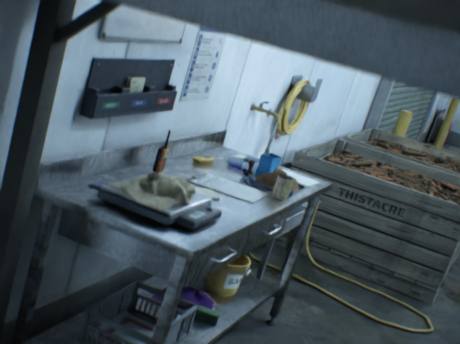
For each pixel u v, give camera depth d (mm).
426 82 1125
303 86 4641
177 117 3394
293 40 1204
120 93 2788
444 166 6057
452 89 1110
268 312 3970
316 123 5511
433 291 4655
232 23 1245
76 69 2550
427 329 4274
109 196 2505
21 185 2296
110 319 2717
